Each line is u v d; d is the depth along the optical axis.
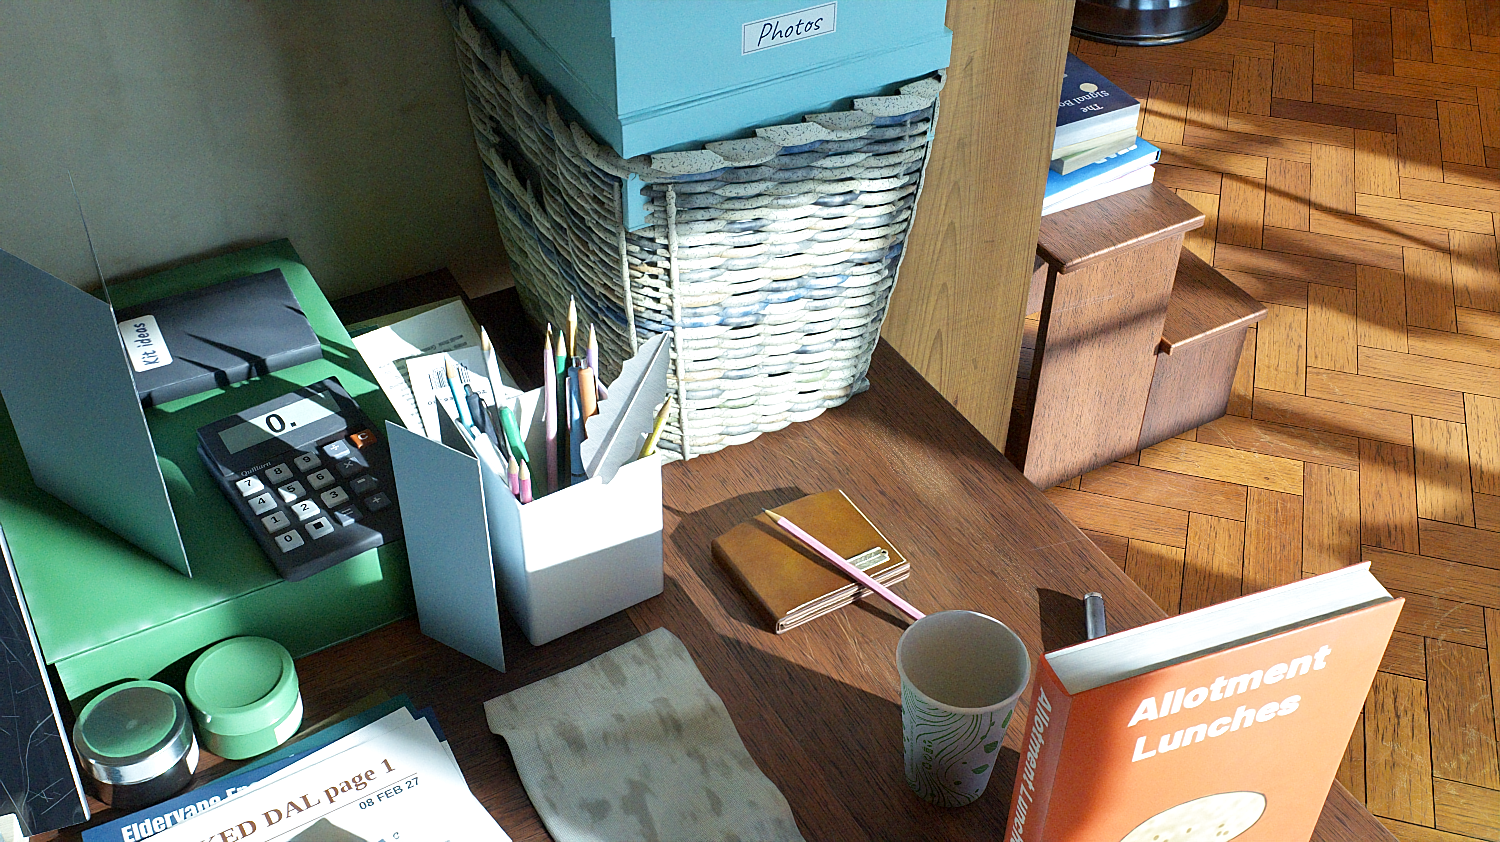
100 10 1.148
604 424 0.996
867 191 1.257
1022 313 1.969
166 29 1.179
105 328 0.896
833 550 1.178
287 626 1.042
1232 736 0.849
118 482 0.999
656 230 1.084
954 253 1.843
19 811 0.938
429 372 1.268
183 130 1.230
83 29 1.150
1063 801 0.830
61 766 0.936
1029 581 1.179
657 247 1.097
